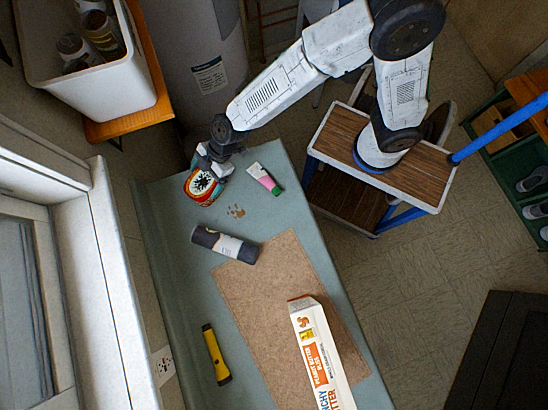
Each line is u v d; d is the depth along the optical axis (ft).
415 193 3.252
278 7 5.899
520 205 5.814
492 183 6.183
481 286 5.596
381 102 2.294
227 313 2.684
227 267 2.792
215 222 2.921
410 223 5.929
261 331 2.637
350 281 5.605
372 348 5.280
